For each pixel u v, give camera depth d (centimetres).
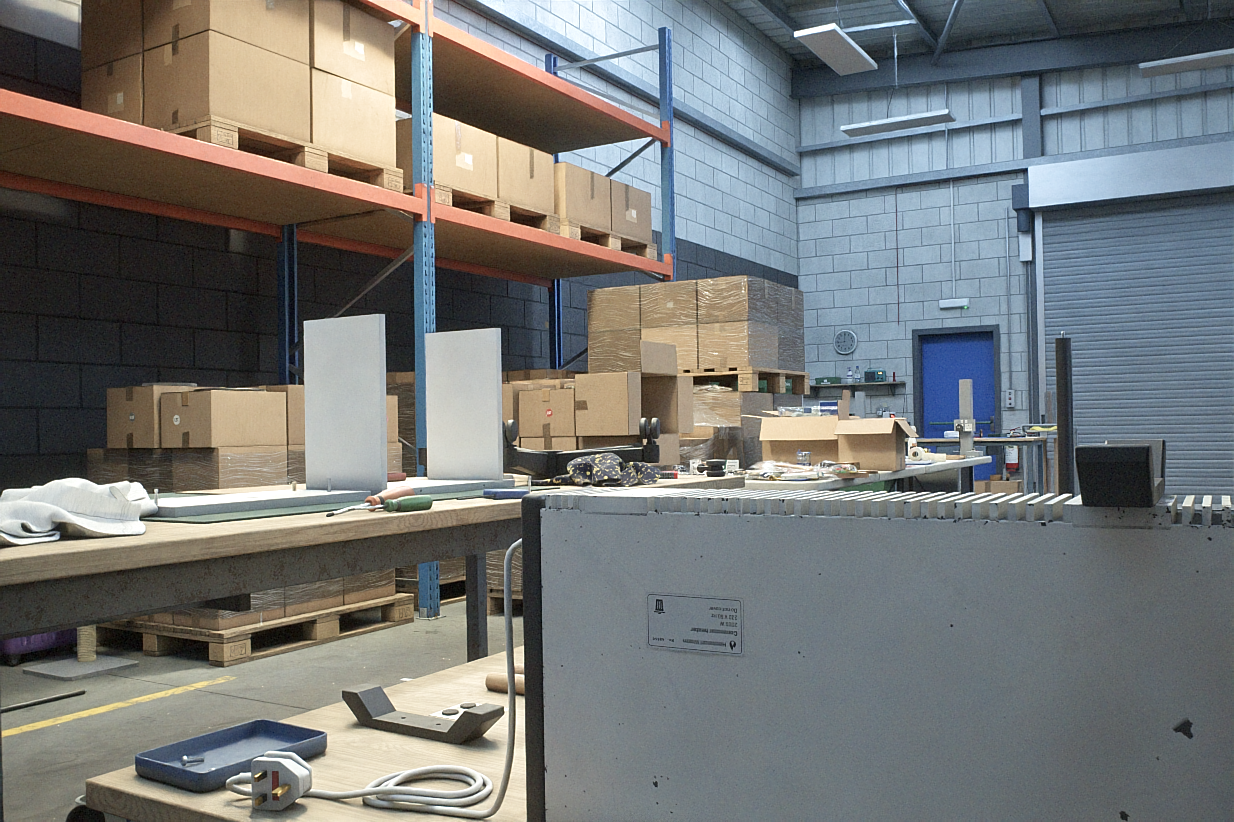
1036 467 1133.6
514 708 95.7
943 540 75.2
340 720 132.2
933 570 75.5
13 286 501.1
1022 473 1240.7
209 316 597.1
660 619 86.3
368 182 562.8
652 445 251.5
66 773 308.4
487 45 610.3
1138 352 1172.7
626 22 1010.2
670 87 806.1
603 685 89.0
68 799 286.0
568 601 90.7
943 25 1244.3
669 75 806.1
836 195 1356.1
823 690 79.5
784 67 1358.0
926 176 1287.6
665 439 536.3
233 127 462.3
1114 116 1207.5
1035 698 72.1
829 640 79.3
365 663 453.6
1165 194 1137.9
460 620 554.4
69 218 526.1
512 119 755.6
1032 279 1235.0
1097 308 1194.0
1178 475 1152.2
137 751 329.7
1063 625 71.2
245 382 618.0
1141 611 68.9
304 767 102.3
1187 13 1114.3
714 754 84.0
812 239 1373.0
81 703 390.4
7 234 498.9
